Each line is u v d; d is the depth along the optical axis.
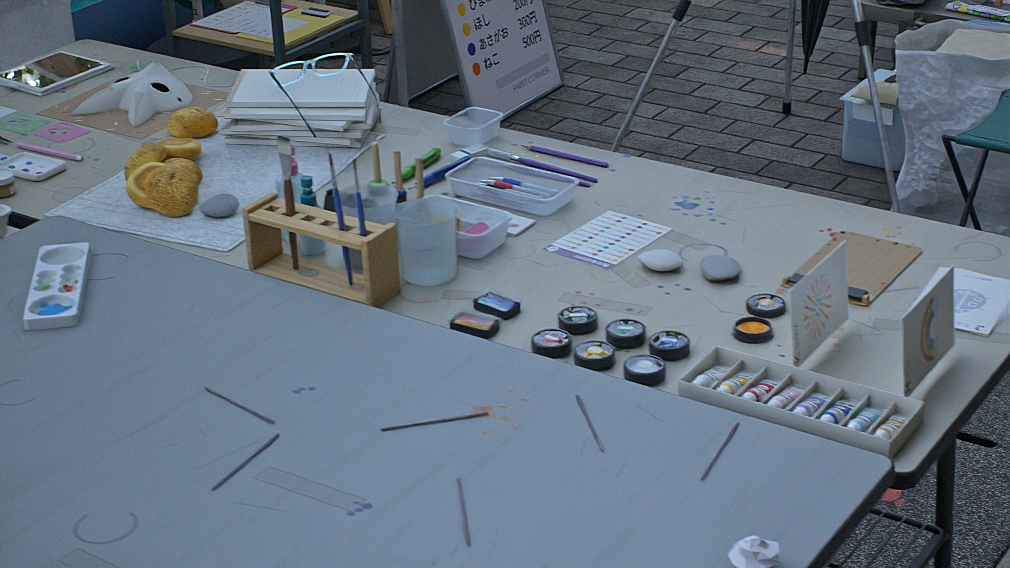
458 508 1.683
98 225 2.394
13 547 1.650
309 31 4.372
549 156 2.562
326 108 2.610
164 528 1.670
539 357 1.943
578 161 2.542
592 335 2.068
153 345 1.999
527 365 1.927
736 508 1.666
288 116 2.592
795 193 2.413
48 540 1.659
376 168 2.443
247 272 2.161
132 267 2.185
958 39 3.933
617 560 1.598
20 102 2.844
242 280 2.141
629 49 5.081
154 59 3.011
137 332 2.029
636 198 2.417
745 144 4.407
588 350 2.003
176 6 5.269
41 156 2.601
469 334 1.999
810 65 4.908
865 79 4.329
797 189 4.149
